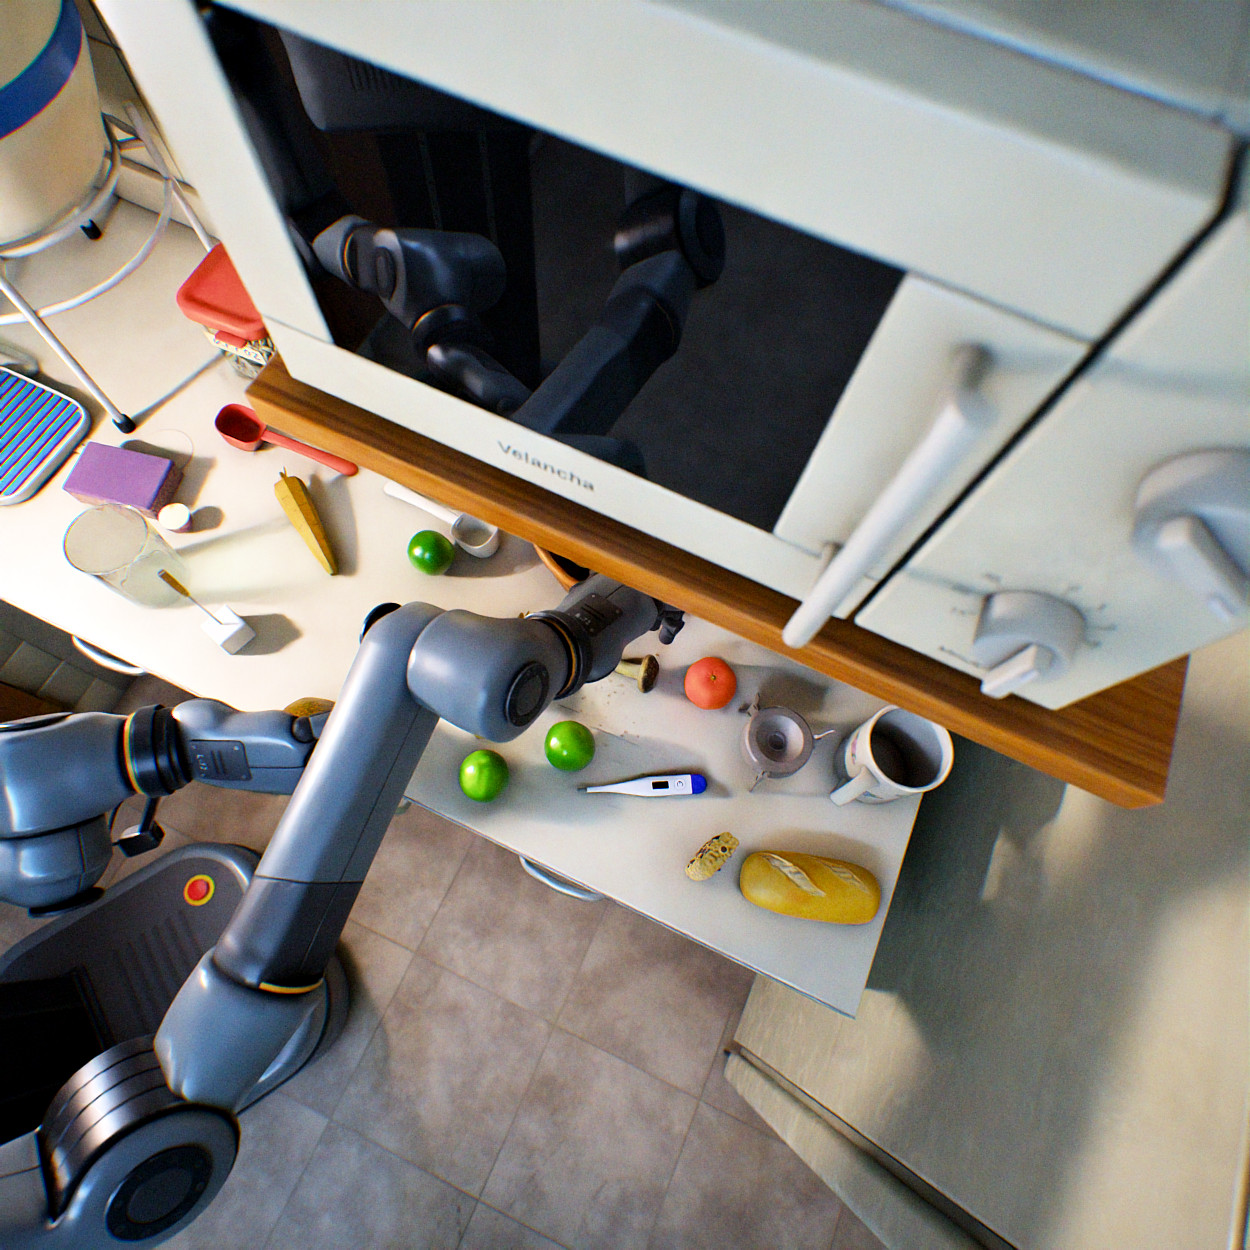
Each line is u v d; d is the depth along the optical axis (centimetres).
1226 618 22.1
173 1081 44.4
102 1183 40.8
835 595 28.6
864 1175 73.1
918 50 17.6
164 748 52.1
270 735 52.9
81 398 85.2
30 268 91.2
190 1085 44.1
